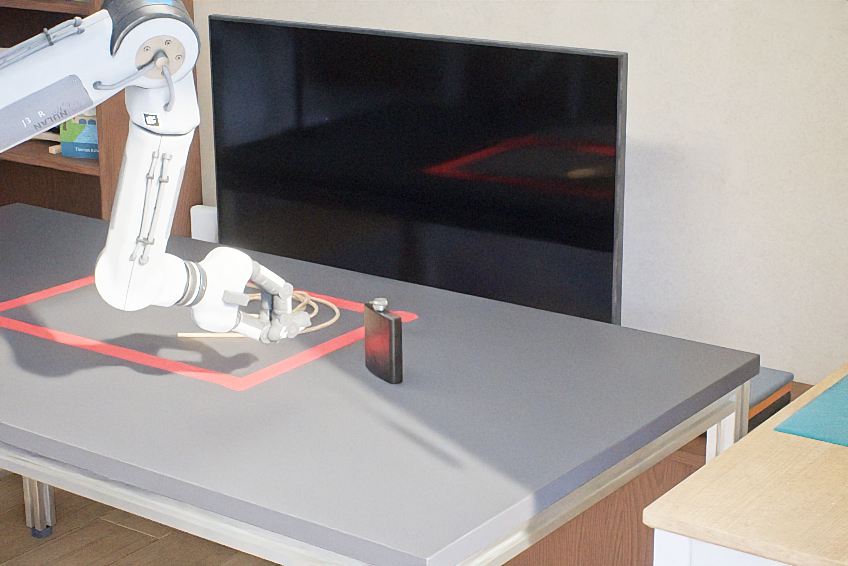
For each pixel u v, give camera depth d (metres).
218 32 3.400
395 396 2.343
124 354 2.527
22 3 3.609
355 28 3.197
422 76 3.126
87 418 2.271
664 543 1.964
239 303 2.174
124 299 2.084
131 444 2.179
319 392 2.361
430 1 3.370
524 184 3.050
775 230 3.045
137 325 2.663
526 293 3.106
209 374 2.437
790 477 2.045
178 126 1.940
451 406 2.303
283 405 2.312
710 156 3.086
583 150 2.959
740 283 3.112
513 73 3.006
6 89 1.834
